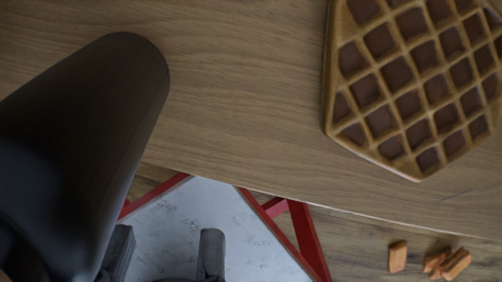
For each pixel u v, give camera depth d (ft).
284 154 1.021
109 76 0.572
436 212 1.141
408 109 0.944
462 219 1.166
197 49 0.899
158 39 0.883
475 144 0.980
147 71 0.729
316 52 0.918
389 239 4.539
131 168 0.527
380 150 0.983
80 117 0.428
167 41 0.886
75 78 0.502
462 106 0.943
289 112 0.975
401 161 0.983
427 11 0.827
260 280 1.975
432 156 1.002
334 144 1.018
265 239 1.863
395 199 1.105
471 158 1.069
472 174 1.094
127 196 4.066
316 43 0.909
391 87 0.914
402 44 0.858
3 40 0.844
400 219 1.138
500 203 1.159
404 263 4.647
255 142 1.002
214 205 1.766
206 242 0.618
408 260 4.728
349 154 1.033
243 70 0.926
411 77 0.902
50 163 0.332
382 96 0.914
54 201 0.318
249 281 1.974
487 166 1.088
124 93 0.574
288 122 0.986
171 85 0.929
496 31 0.851
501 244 4.867
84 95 0.473
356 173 1.059
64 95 0.443
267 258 1.914
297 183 1.059
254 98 0.955
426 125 0.961
